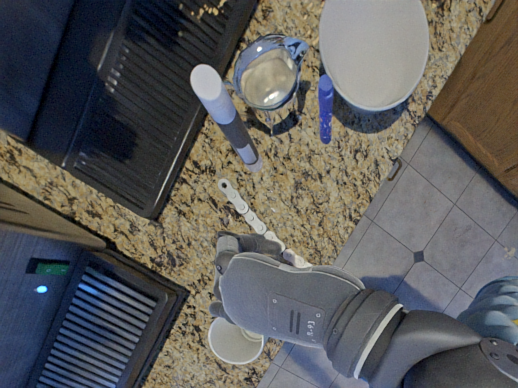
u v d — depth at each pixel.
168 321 0.323
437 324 0.093
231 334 0.316
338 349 0.105
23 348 0.272
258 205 0.319
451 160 1.154
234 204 0.292
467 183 1.189
